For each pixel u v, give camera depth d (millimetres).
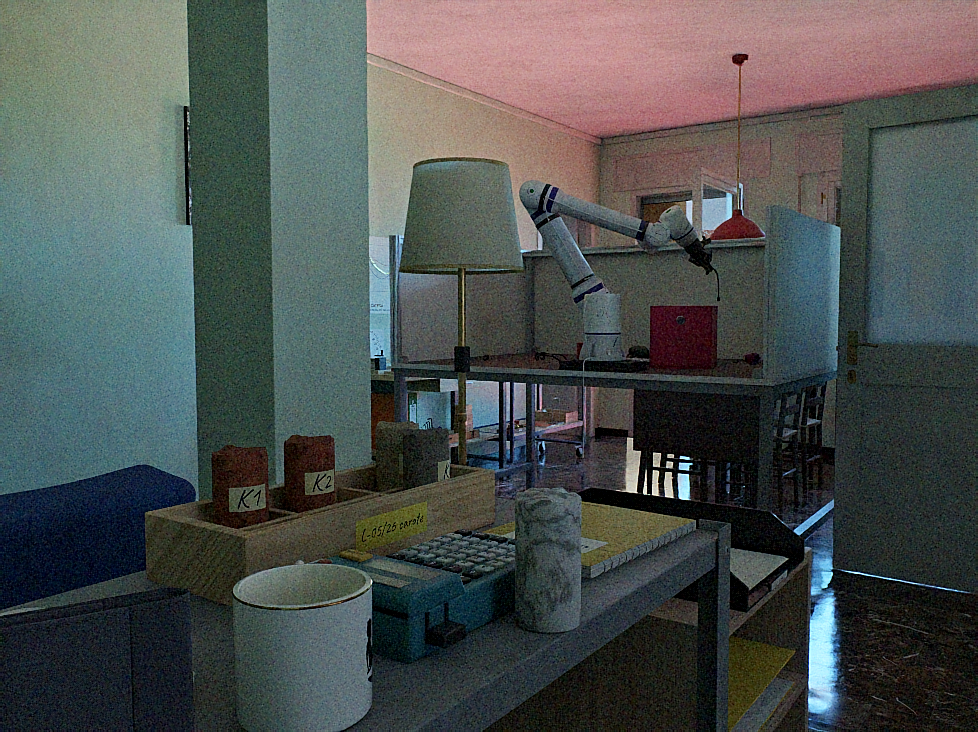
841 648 2826
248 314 1925
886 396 3530
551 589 595
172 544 698
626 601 680
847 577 3587
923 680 2578
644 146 7469
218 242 1977
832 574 3629
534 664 564
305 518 697
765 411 3073
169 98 4060
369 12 4464
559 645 591
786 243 3100
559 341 5064
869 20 4604
